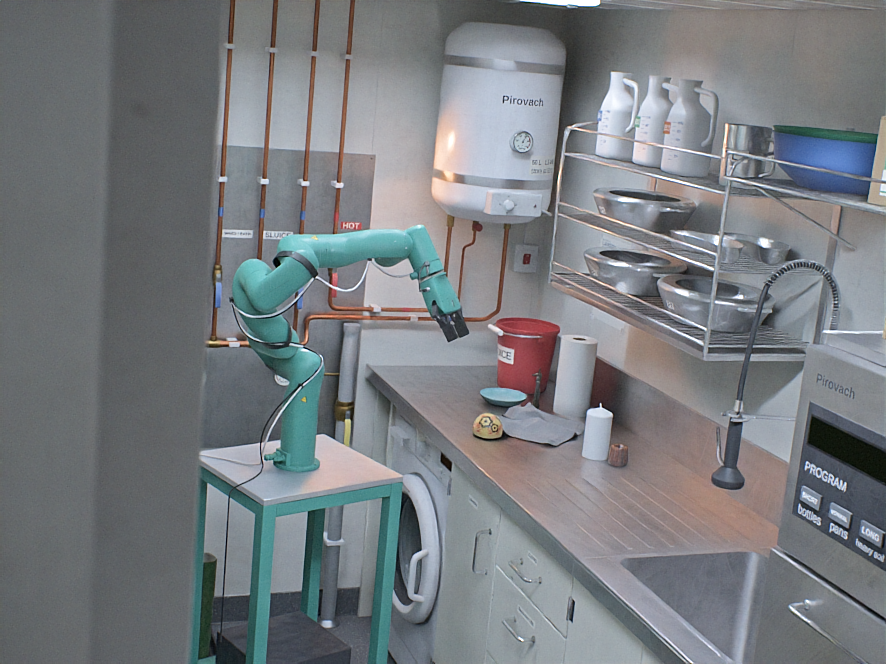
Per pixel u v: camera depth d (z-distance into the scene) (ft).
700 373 11.103
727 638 9.469
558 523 9.576
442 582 11.636
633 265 10.765
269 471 10.809
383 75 13.160
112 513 1.713
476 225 13.410
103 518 1.710
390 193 13.469
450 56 12.566
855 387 6.229
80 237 1.235
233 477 10.580
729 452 8.923
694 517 9.982
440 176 12.787
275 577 13.992
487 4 13.375
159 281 1.665
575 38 13.547
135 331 1.669
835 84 9.422
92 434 1.286
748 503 10.303
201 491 11.102
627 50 12.456
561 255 13.779
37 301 1.234
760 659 6.913
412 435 12.788
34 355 1.245
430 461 12.273
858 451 6.179
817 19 9.638
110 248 1.635
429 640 12.253
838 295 8.965
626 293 10.362
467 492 11.087
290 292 10.099
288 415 10.832
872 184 7.665
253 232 13.043
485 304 14.133
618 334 12.529
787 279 9.938
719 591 9.365
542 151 12.619
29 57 1.183
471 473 10.786
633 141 10.286
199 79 1.626
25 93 1.189
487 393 12.922
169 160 1.635
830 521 6.379
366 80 13.111
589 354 12.405
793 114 9.901
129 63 1.592
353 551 14.248
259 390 13.440
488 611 10.592
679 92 10.146
